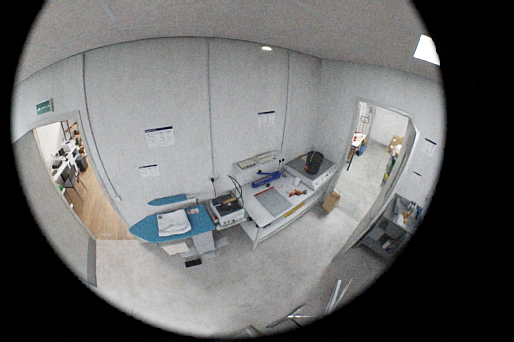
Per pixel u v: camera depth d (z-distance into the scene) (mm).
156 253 1391
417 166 616
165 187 1500
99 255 880
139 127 1227
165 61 1185
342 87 1900
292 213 1948
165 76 1224
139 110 1191
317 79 2214
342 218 1767
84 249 678
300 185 1888
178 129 1412
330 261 1042
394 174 814
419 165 581
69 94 779
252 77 1626
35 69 355
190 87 1358
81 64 784
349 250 1059
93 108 958
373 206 1138
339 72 1893
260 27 948
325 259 1118
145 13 541
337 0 339
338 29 645
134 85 1113
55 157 1859
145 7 476
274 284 964
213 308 635
